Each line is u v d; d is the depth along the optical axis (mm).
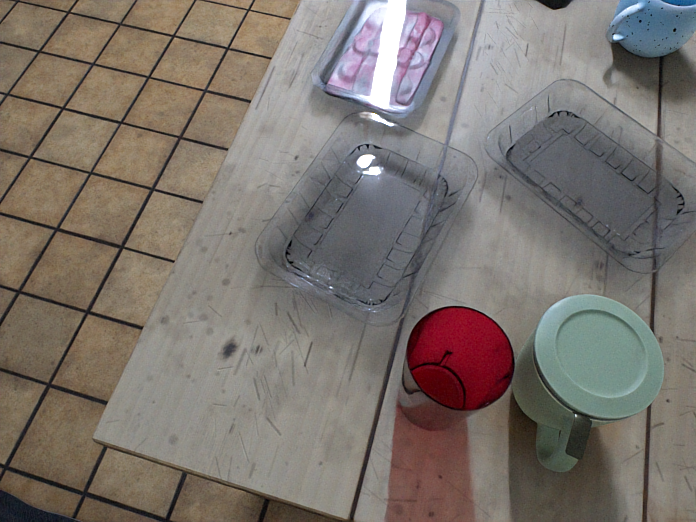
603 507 460
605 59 693
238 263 554
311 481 464
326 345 518
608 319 417
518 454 477
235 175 602
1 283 1472
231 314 530
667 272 560
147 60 1844
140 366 505
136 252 1523
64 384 1355
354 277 549
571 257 565
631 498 463
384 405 494
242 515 1233
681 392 505
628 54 698
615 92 668
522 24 718
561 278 554
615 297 546
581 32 714
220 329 523
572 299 423
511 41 703
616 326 414
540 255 565
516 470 471
